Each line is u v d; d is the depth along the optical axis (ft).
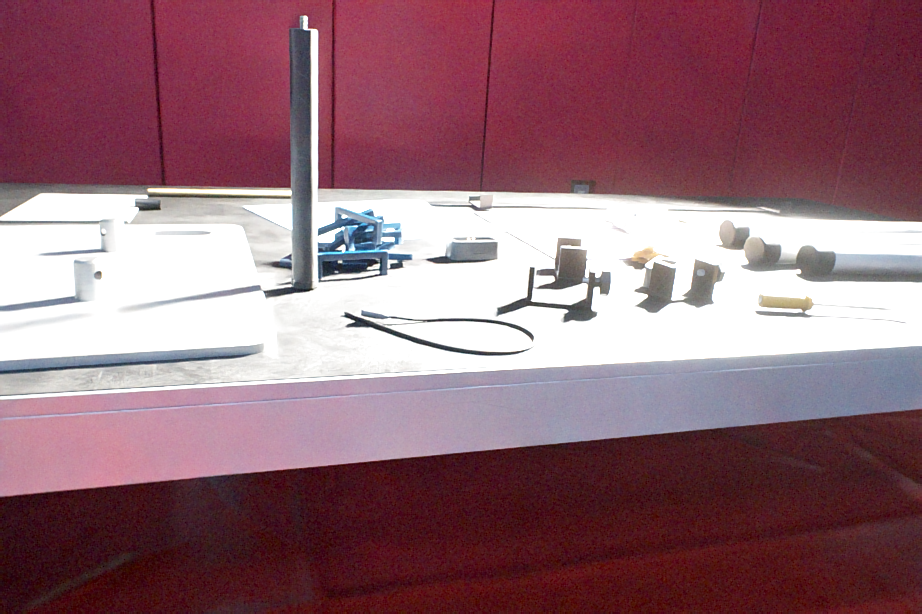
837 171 11.287
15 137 7.859
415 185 9.348
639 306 3.027
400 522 4.803
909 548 4.871
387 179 9.216
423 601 4.075
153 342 2.190
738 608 4.180
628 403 2.440
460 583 4.244
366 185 9.159
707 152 10.488
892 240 4.213
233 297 2.688
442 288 3.112
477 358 2.317
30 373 1.993
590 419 2.414
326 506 4.932
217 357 2.190
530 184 9.820
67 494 4.882
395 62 8.802
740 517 5.114
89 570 4.156
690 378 2.487
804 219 5.812
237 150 8.574
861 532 5.024
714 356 2.489
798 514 5.199
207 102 8.318
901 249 3.858
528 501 5.148
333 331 2.485
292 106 2.729
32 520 4.580
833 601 4.292
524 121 9.520
